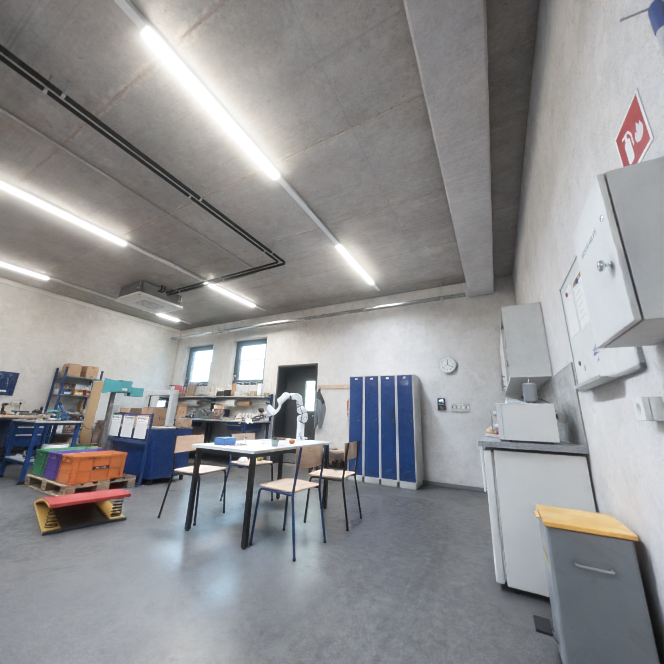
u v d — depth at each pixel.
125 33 2.019
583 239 1.038
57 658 1.255
